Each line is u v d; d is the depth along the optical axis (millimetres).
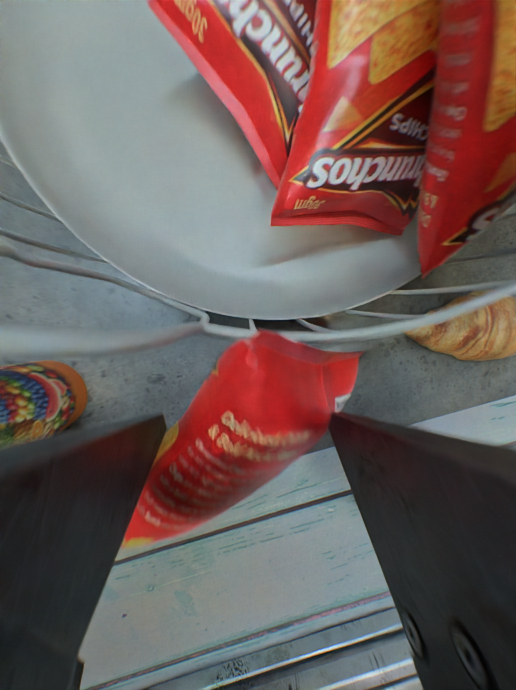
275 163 181
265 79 149
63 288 208
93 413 223
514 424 256
